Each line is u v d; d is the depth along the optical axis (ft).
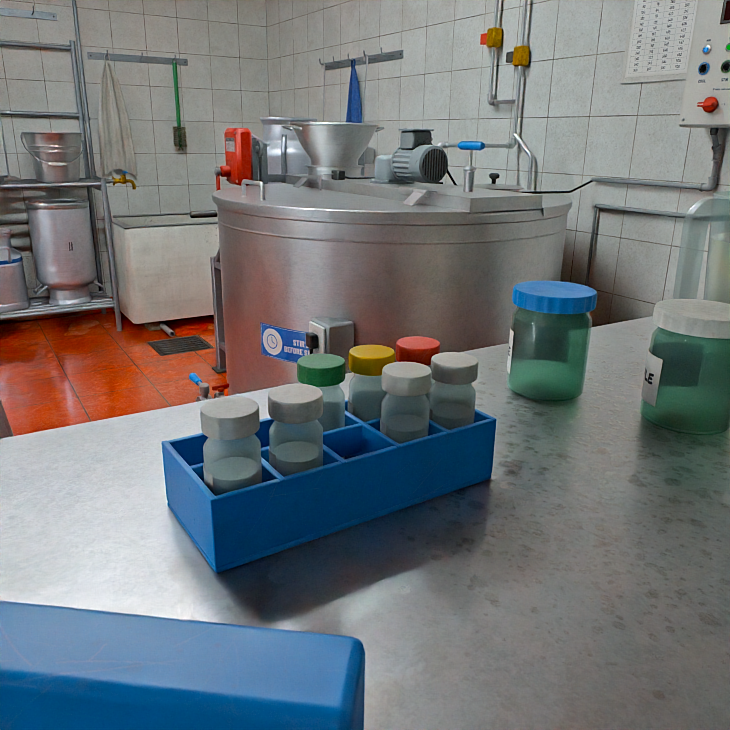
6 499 1.383
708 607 1.094
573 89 7.864
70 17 12.553
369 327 5.951
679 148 6.856
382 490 1.320
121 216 13.850
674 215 6.945
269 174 8.659
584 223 8.038
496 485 1.469
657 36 6.841
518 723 0.871
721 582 1.155
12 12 12.057
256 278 6.323
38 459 1.554
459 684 0.932
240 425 1.124
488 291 6.024
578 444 1.673
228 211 6.495
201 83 14.111
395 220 5.590
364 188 7.067
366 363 1.418
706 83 6.079
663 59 6.826
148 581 1.137
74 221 12.340
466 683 0.934
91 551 1.216
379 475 1.304
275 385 6.528
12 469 1.506
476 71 9.197
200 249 13.059
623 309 7.755
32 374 10.667
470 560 1.207
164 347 12.169
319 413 1.216
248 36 14.335
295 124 7.928
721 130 6.461
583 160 7.904
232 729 0.534
